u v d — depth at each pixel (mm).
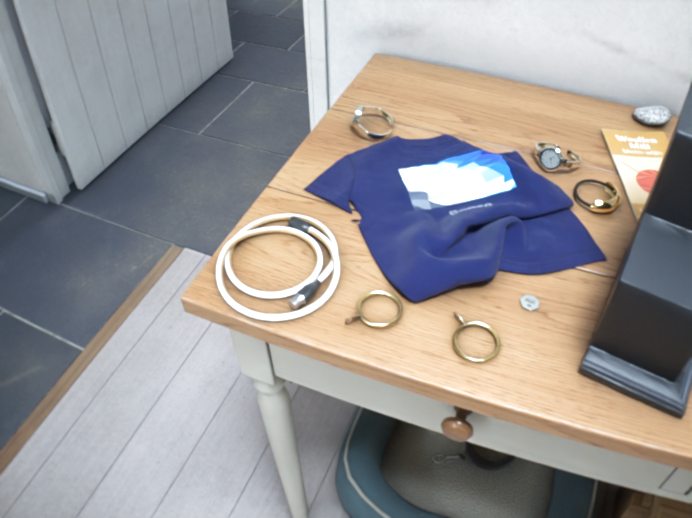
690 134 476
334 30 1050
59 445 1166
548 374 533
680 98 892
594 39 891
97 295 1504
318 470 1163
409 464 1115
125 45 1870
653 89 901
